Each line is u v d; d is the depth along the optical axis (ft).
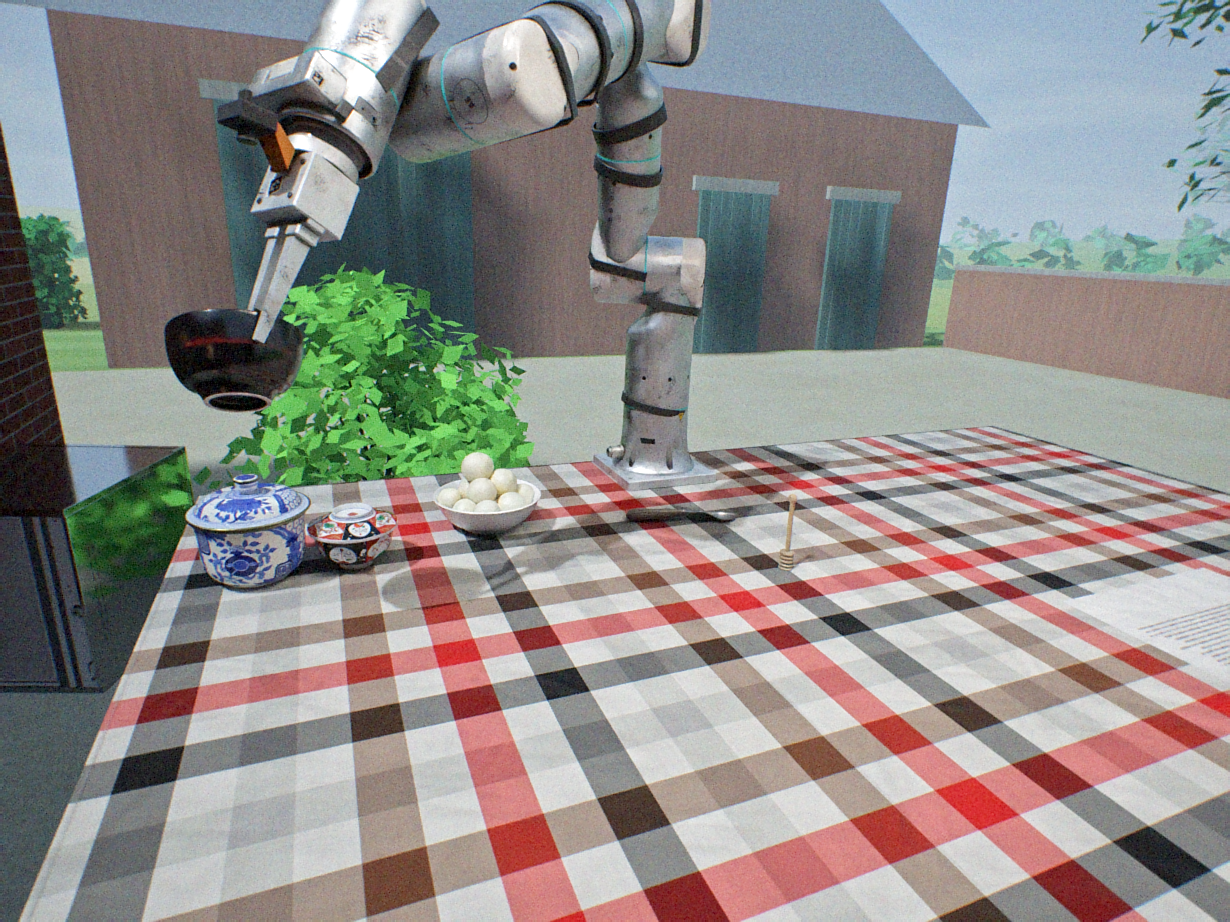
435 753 2.002
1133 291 26.873
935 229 33.215
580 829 1.761
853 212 31.027
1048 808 1.881
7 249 10.155
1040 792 1.936
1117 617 2.902
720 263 29.325
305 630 2.595
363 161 2.294
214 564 2.770
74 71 20.147
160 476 7.798
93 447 8.137
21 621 6.658
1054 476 4.757
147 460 7.755
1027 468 4.916
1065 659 2.585
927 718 2.229
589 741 2.073
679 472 4.318
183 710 2.140
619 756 2.016
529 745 2.047
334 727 2.092
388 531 3.024
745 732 2.135
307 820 1.757
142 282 22.206
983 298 33.033
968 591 3.083
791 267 30.881
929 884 1.641
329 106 2.105
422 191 24.296
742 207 29.006
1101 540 3.698
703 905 1.569
